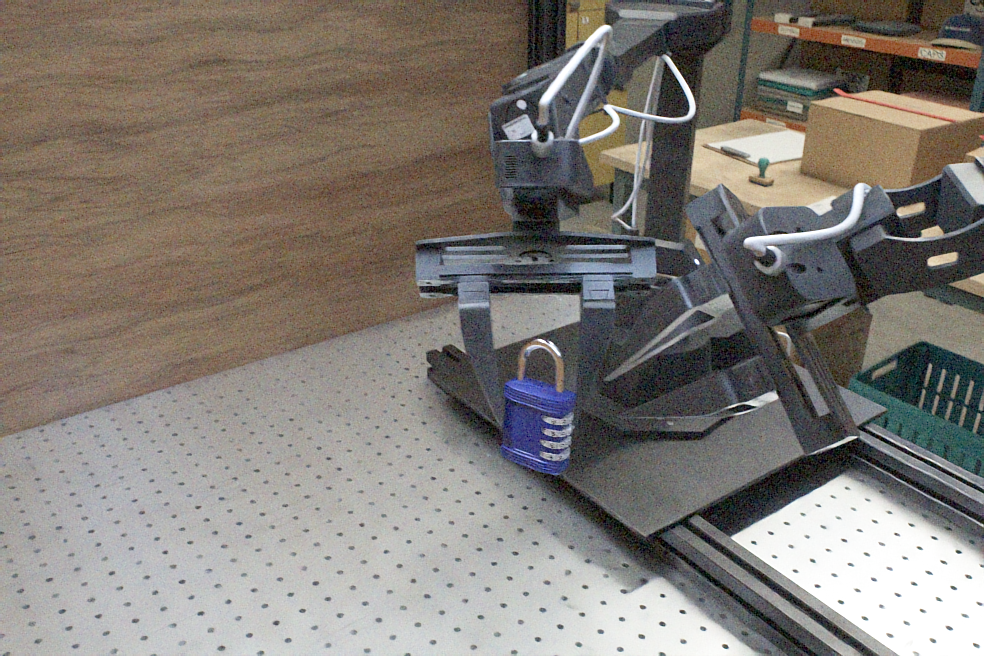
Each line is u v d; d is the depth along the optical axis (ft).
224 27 3.445
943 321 10.867
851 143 6.894
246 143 3.664
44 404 3.577
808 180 7.219
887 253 1.438
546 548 2.952
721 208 1.635
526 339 3.919
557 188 1.793
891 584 2.803
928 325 10.774
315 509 3.141
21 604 2.732
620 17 2.636
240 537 3.002
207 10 3.386
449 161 4.273
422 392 3.823
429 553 2.931
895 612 2.698
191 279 3.741
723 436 3.255
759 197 6.854
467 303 1.826
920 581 2.814
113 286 3.563
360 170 4.014
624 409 3.361
